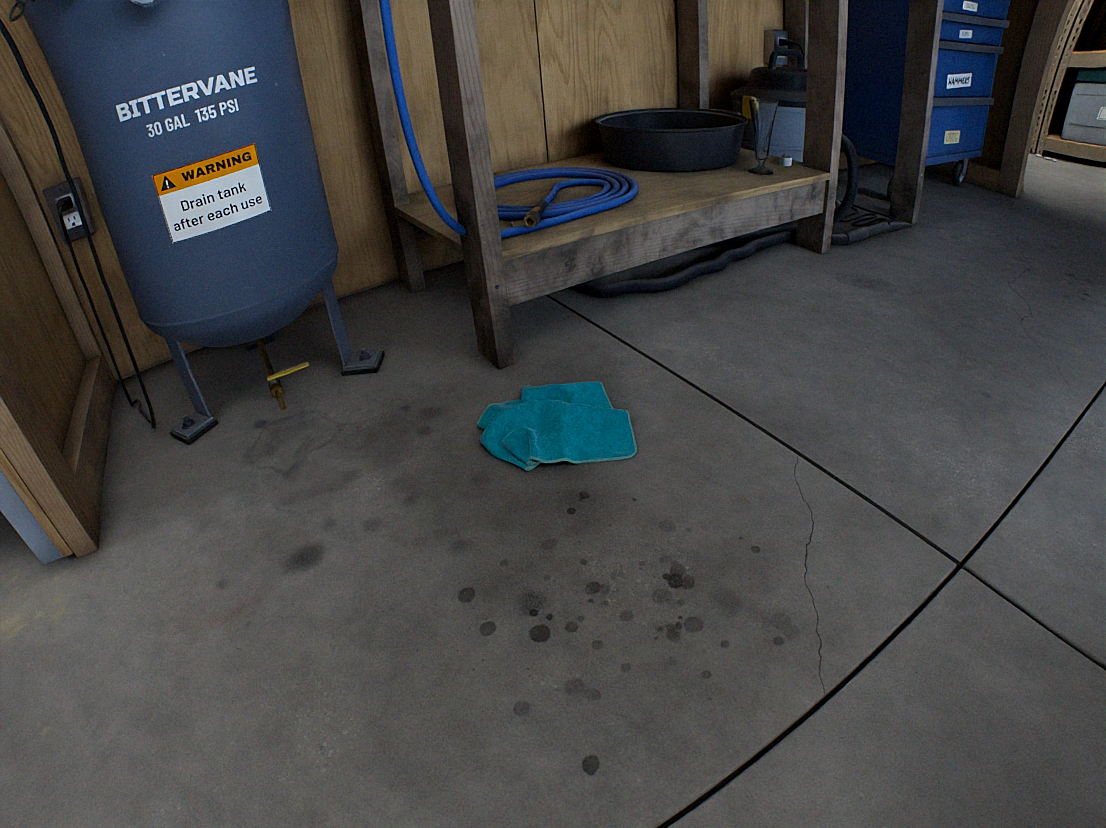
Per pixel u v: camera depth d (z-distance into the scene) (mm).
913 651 561
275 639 647
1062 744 441
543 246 1028
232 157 778
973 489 743
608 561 718
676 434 908
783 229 1563
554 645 626
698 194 1204
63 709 551
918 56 1394
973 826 402
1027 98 1760
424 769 516
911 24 1364
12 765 496
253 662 620
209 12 660
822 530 722
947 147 1813
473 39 789
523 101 1447
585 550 735
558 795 489
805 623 614
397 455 920
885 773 460
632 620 645
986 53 1705
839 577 659
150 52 641
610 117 1546
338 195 1323
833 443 857
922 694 518
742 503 776
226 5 674
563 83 1477
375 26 1089
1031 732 457
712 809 463
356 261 1425
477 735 545
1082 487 710
